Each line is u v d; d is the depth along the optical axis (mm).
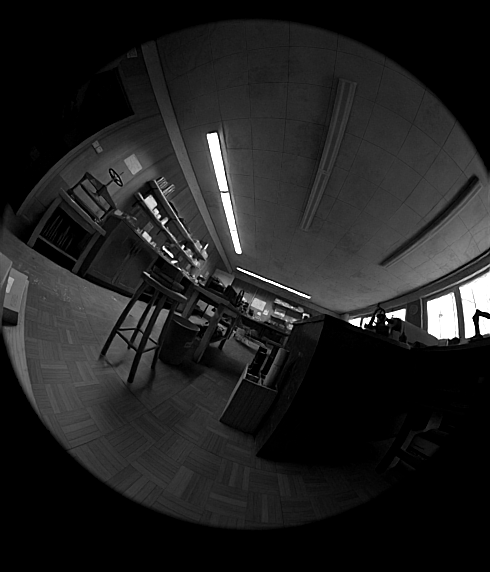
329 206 1799
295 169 1525
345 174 1214
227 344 2382
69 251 536
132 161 1006
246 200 2513
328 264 3110
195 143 1542
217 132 1287
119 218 995
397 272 1924
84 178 436
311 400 349
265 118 962
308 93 495
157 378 508
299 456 208
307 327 652
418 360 250
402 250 1470
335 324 475
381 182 979
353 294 3667
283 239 3137
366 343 422
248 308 6205
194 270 3881
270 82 478
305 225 2339
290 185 1813
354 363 393
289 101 663
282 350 604
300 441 255
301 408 338
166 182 1783
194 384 664
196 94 674
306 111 716
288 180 1745
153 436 160
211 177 2232
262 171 1775
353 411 285
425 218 803
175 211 2152
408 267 1623
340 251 2520
